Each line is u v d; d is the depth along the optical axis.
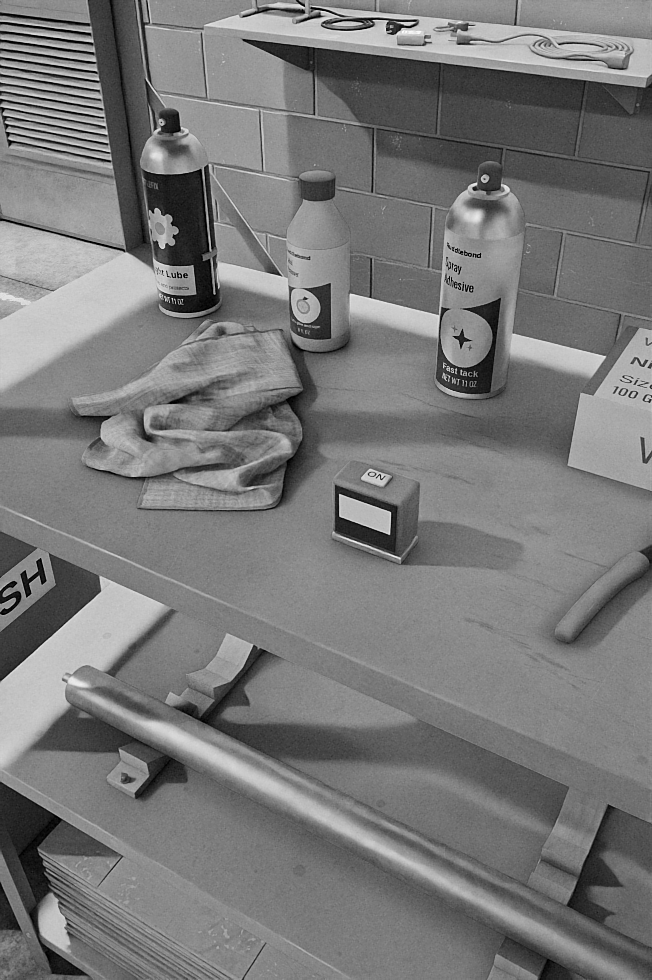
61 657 1.147
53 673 1.127
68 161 3.407
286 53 2.579
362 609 0.606
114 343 0.901
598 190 2.461
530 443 0.756
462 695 0.548
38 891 1.480
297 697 1.093
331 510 0.689
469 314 0.762
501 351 0.789
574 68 1.989
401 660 0.570
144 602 1.223
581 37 2.199
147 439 0.754
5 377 0.851
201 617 0.636
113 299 0.979
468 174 2.626
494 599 0.612
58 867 1.178
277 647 0.607
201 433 0.718
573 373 0.845
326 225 0.810
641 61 2.031
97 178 3.383
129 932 1.167
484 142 2.558
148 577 0.643
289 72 2.745
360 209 2.872
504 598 0.613
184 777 1.006
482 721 0.539
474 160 2.594
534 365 0.857
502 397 0.813
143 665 1.135
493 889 0.838
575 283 2.637
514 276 0.751
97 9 0.933
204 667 1.132
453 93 2.524
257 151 2.954
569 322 2.711
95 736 1.051
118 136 1.012
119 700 1.018
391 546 0.632
